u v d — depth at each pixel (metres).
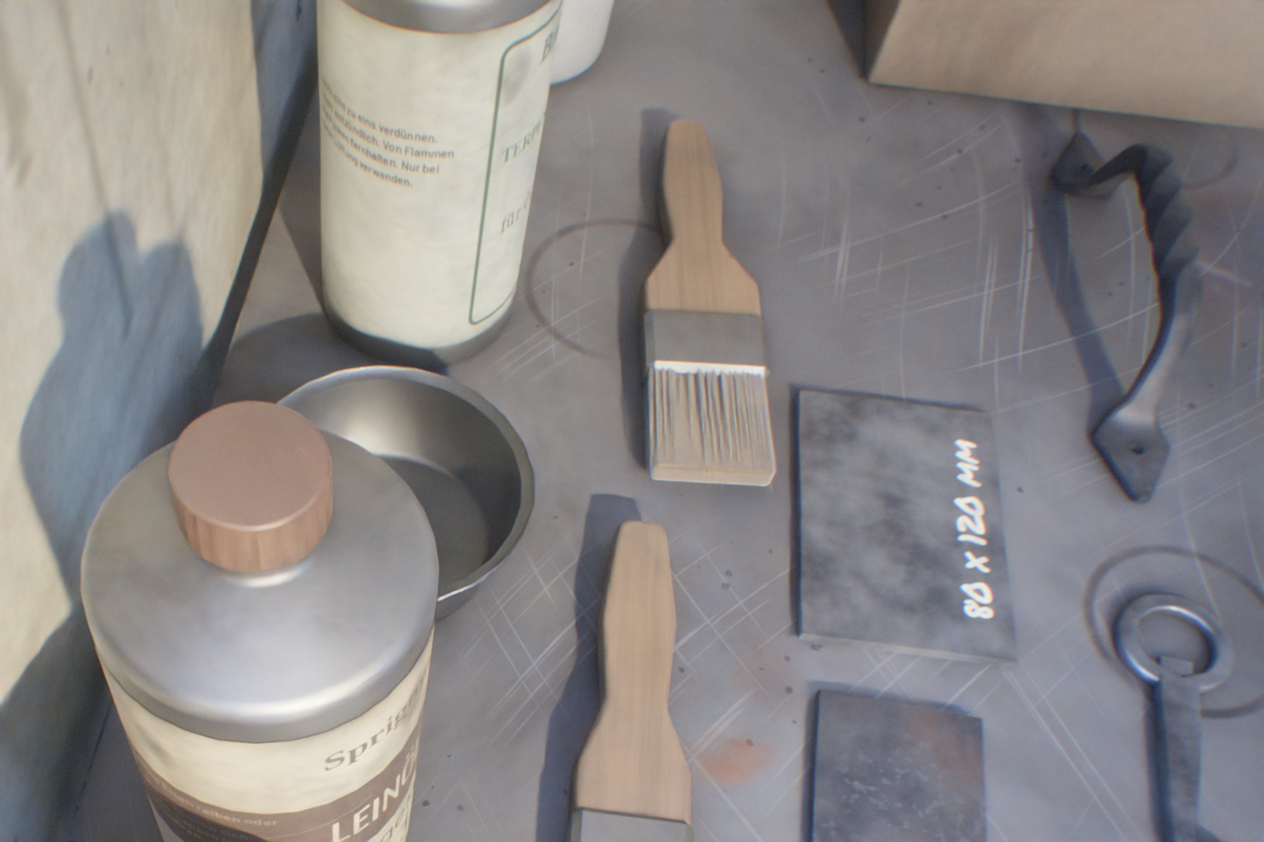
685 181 0.561
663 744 0.432
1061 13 0.572
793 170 0.589
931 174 0.588
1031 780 0.445
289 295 0.548
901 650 0.467
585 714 0.455
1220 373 0.534
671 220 0.551
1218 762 0.449
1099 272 0.560
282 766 0.291
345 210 0.475
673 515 0.496
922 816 0.433
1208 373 0.534
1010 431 0.518
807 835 0.435
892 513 0.492
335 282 0.511
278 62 0.579
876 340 0.540
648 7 0.643
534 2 0.395
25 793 0.419
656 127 0.601
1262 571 0.487
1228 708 0.460
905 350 0.538
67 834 0.432
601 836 0.414
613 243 0.565
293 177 0.582
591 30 0.593
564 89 0.613
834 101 0.611
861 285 0.555
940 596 0.474
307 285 0.551
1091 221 0.575
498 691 0.459
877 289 0.554
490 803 0.439
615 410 0.521
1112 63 0.588
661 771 0.428
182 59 0.439
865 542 0.486
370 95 0.420
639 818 0.417
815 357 0.535
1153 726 0.456
